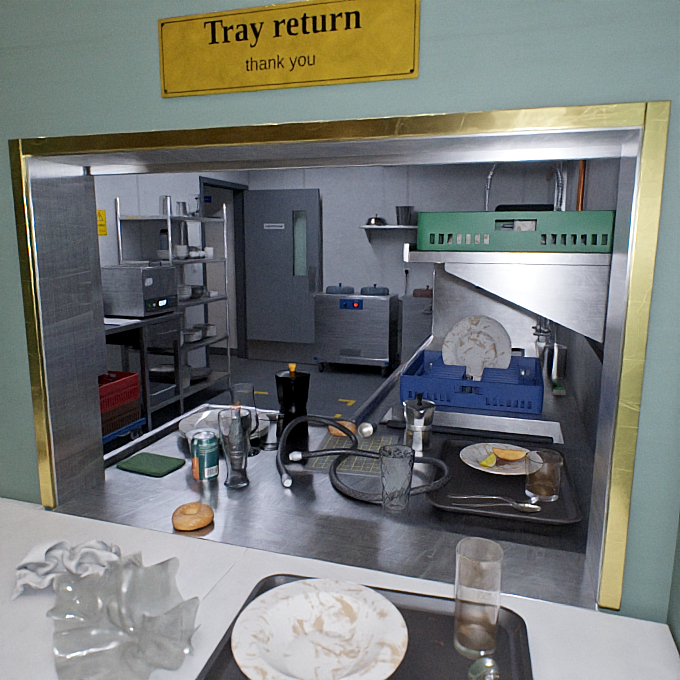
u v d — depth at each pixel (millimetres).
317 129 920
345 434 1689
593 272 1363
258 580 982
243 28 936
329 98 918
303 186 6554
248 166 1151
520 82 830
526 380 2361
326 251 6603
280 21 916
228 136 968
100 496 1296
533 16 811
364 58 886
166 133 1002
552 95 821
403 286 6398
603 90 800
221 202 6900
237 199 6722
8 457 1265
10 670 775
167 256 4602
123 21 1005
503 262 1395
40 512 1219
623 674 774
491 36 832
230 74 956
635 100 791
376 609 827
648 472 867
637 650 819
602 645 829
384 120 886
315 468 1460
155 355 5188
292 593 863
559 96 818
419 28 855
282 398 1663
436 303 3415
